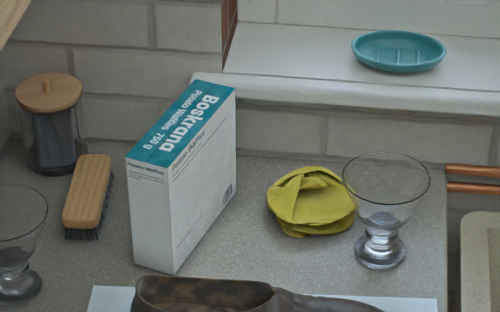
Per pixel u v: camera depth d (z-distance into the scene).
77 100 1.484
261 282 1.250
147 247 1.360
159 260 1.365
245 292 1.270
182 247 1.372
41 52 1.525
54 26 1.498
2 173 1.535
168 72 1.517
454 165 1.527
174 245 1.348
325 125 1.534
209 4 1.449
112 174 1.518
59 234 1.432
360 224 1.447
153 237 1.346
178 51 1.496
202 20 1.464
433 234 1.431
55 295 1.342
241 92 1.485
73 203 1.425
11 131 1.609
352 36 1.578
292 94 1.477
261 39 1.571
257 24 1.605
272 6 1.587
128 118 1.570
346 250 1.407
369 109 1.510
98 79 1.538
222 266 1.384
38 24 1.500
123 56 1.512
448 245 1.627
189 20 1.467
